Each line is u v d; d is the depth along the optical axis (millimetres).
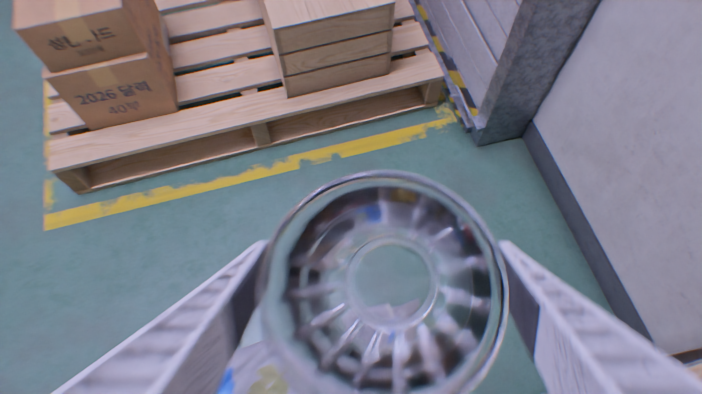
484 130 1298
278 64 1239
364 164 1351
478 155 1362
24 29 939
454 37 1345
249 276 147
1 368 1113
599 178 1094
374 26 1136
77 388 93
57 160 1198
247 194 1311
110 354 102
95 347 1133
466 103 1343
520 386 1090
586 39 1018
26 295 1190
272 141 1365
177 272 1214
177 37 1386
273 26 1055
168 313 120
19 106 1447
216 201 1302
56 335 1146
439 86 1351
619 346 102
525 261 150
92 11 953
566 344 106
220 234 1259
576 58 1066
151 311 1170
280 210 1289
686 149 837
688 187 853
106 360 100
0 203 1303
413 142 1382
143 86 1145
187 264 1223
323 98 1279
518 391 1085
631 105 938
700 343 920
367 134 1395
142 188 1321
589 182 1135
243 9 1426
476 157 1359
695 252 875
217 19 1409
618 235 1080
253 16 1413
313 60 1176
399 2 1436
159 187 1322
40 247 1246
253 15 1415
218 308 122
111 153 1206
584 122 1096
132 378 97
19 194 1314
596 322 112
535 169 1340
